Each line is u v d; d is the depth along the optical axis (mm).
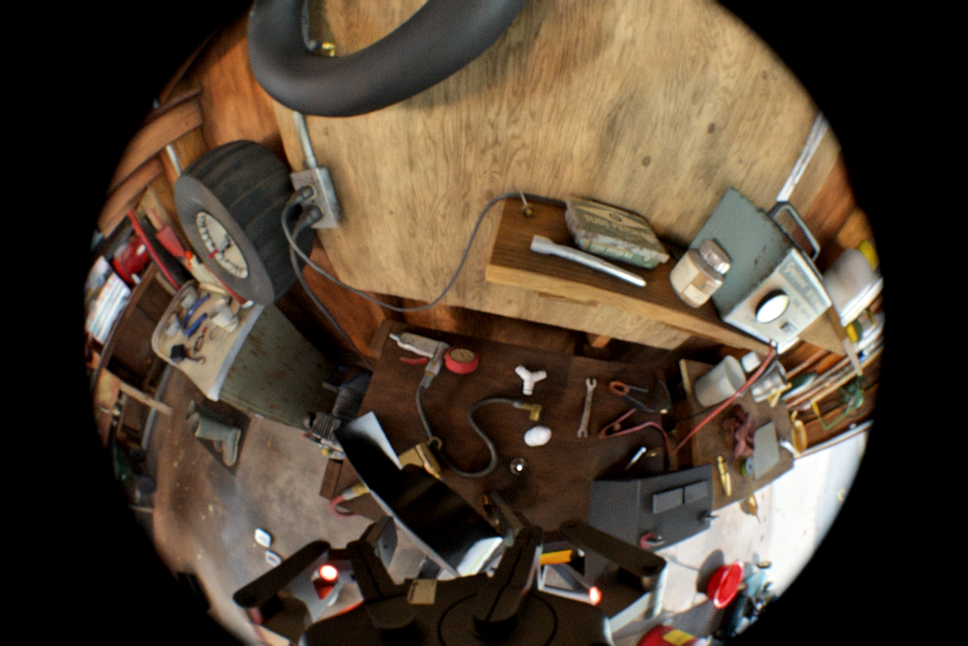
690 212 212
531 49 115
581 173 226
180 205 139
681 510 197
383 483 118
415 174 263
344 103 118
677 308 183
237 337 459
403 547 746
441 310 701
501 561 52
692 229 230
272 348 635
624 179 214
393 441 386
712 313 188
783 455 285
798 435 495
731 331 176
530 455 392
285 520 672
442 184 273
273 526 621
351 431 136
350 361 1184
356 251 403
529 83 149
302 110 117
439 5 52
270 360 628
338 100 114
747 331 169
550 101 162
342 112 130
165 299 831
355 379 744
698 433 388
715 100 82
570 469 377
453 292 463
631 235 196
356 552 56
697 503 197
